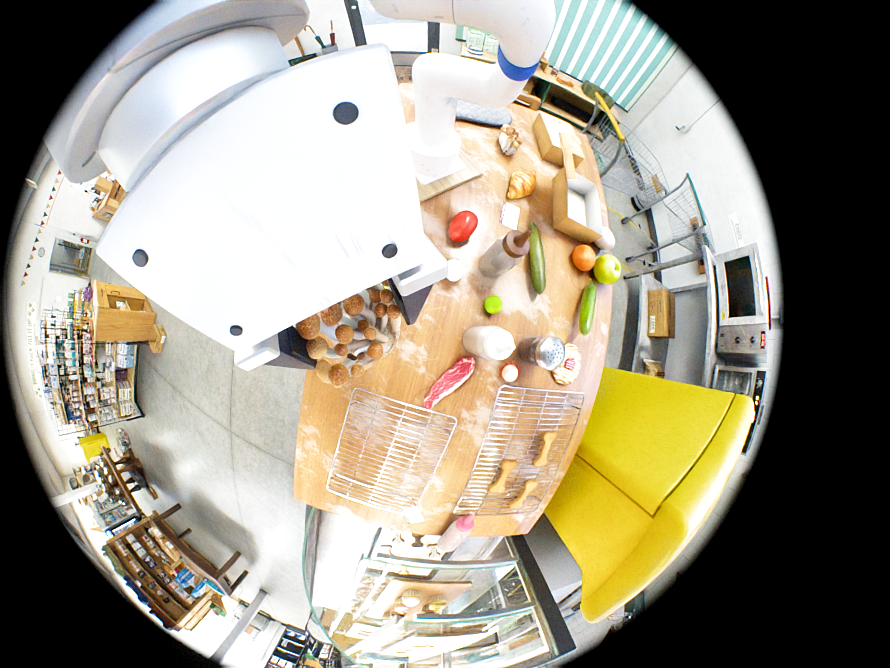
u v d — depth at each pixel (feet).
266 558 4.257
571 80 2.899
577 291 1.341
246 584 4.170
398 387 1.435
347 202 0.189
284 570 4.143
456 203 1.482
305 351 0.445
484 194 1.466
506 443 1.323
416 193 0.209
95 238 5.054
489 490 1.180
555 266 1.374
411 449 1.393
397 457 1.397
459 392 1.392
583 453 1.480
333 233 0.210
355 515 1.383
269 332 0.288
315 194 0.169
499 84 0.518
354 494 1.402
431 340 1.436
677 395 1.105
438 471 1.358
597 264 1.219
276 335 0.358
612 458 1.085
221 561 4.433
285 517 4.338
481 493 1.302
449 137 1.133
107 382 3.542
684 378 2.008
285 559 4.195
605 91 2.305
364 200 0.194
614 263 1.090
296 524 4.289
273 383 4.610
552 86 3.707
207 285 0.184
